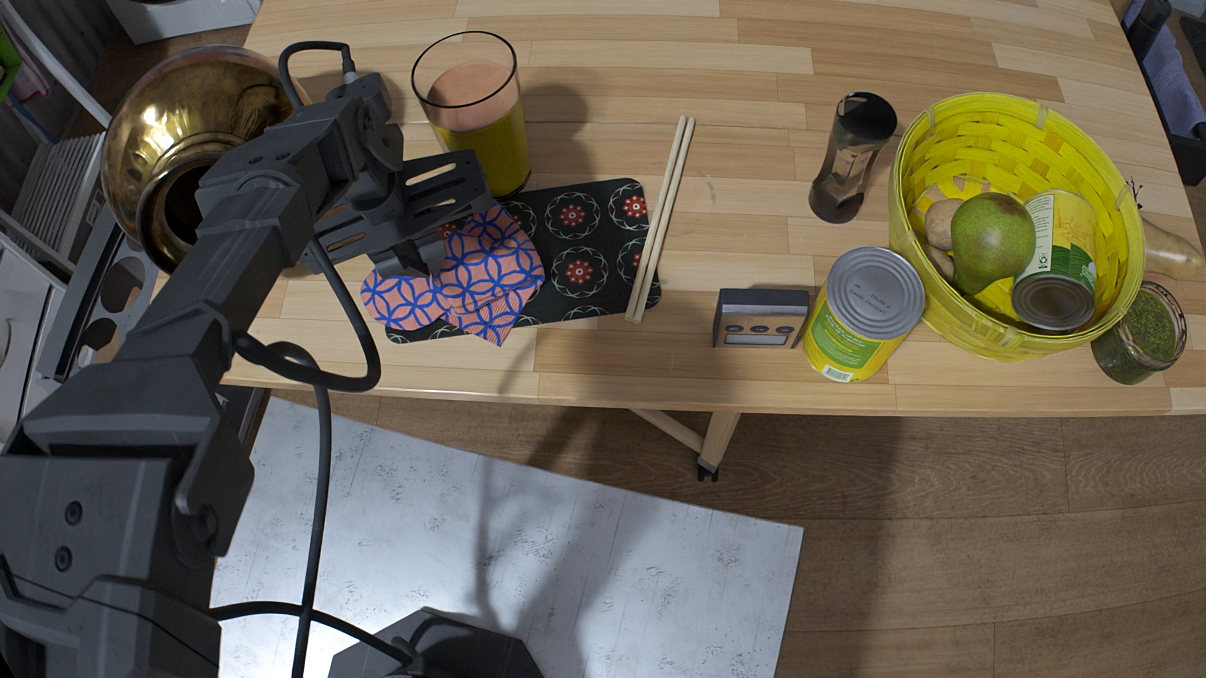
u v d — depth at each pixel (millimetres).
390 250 540
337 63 772
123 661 139
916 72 737
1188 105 764
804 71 739
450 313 631
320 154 387
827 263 652
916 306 524
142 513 168
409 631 539
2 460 177
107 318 1206
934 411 599
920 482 1459
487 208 539
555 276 654
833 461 1485
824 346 570
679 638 540
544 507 584
